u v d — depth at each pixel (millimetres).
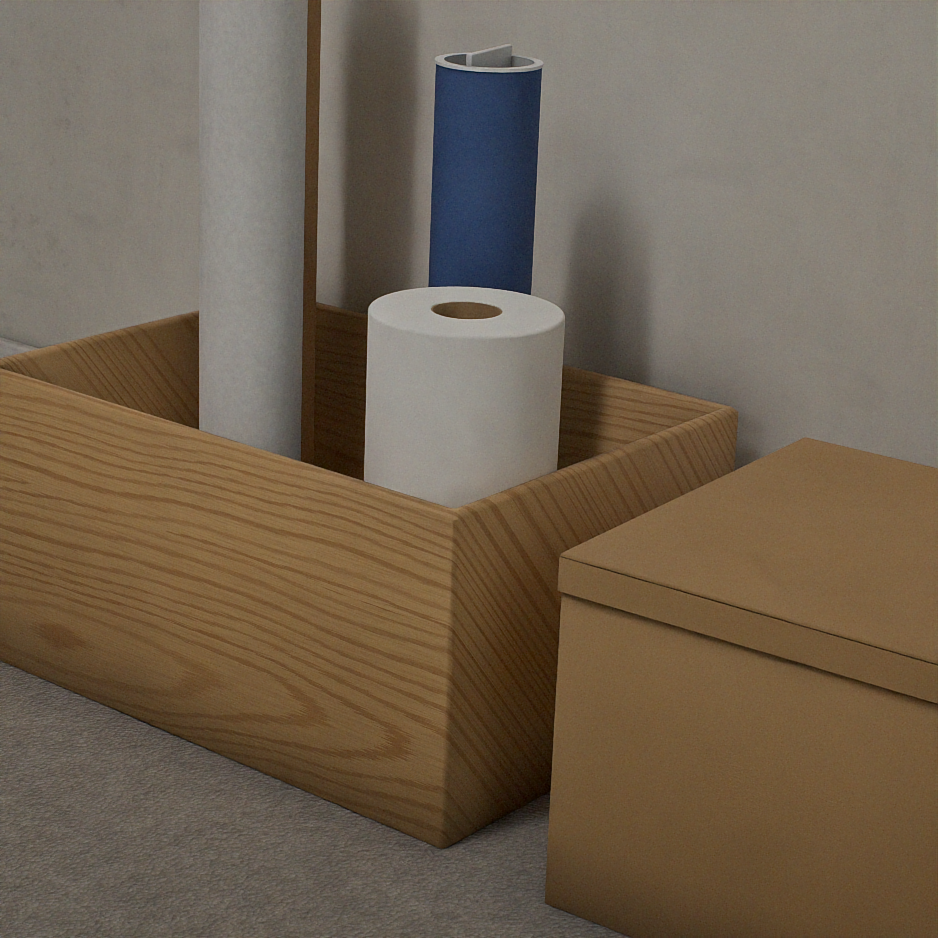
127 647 1407
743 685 1107
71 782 1333
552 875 1210
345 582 1271
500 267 1374
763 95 1388
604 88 1461
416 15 1546
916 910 1079
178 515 1348
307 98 1479
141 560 1379
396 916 1200
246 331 1370
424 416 1254
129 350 1535
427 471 1263
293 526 1288
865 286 1373
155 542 1367
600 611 1149
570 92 1479
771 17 1372
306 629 1300
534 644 1294
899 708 1058
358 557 1260
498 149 1350
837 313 1390
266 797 1324
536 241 1525
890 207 1350
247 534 1314
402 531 1234
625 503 1335
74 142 1797
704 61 1409
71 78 1782
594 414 1476
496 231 1366
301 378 1411
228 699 1357
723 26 1394
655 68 1433
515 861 1262
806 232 1390
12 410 1426
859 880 1095
